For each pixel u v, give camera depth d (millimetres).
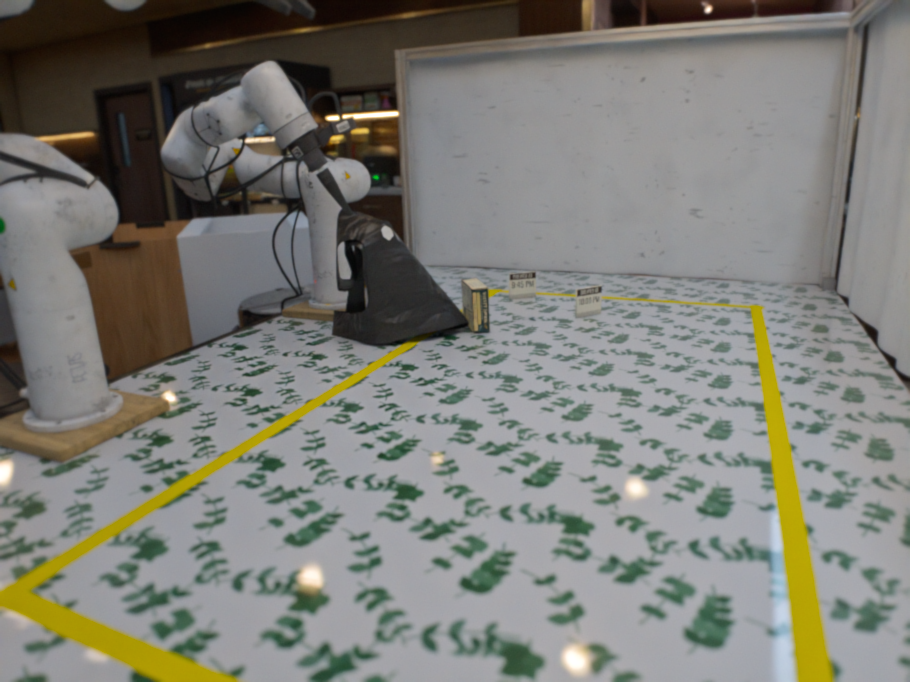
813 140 1461
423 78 1799
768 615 463
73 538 588
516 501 634
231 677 424
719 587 497
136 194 7485
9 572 537
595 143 1656
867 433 746
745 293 1470
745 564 523
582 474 682
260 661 438
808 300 1389
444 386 951
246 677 424
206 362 1099
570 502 629
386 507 631
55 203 747
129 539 586
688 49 1512
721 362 1013
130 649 449
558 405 867
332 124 1076
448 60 1759
